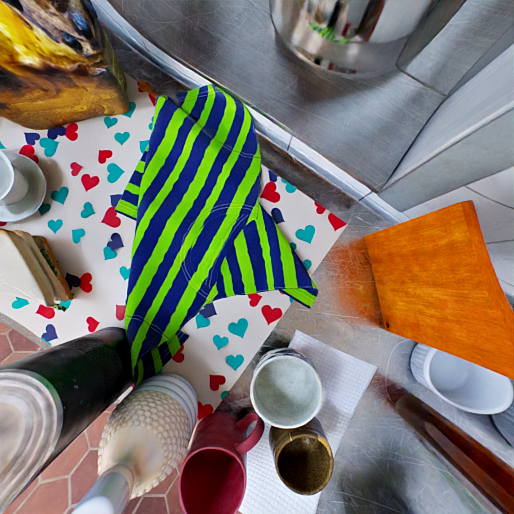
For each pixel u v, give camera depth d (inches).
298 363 15.90
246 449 12.99
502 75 11.15
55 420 8.76
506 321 8.88
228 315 16.78
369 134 15.14
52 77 13.80
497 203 11.39
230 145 17.40
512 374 9.21
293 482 13.16
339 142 15.10
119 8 15.68
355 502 16.03
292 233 17.16
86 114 16.94
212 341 16.67
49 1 12.73
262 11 15.68
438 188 12.28
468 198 11.83
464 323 10.07
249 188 16.83
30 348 51.28
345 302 16.88
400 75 15.41
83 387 10.23
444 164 10.90
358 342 16.70
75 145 17.58
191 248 16.77
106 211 17.25
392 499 16.07
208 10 15.68
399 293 14.35
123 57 18.07
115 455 10.36
